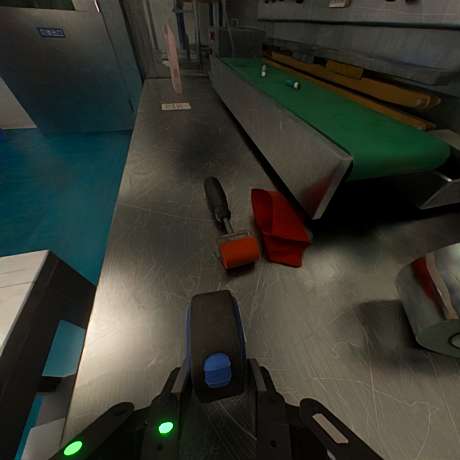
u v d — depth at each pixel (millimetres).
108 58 1875
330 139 231
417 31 306
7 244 1173
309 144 237
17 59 1731
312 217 257
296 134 259
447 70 262
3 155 1876
